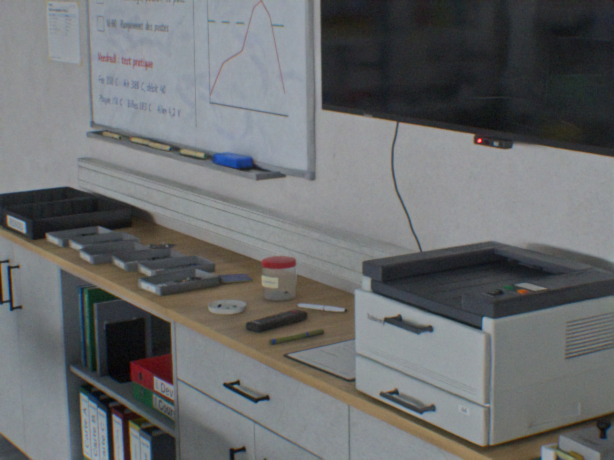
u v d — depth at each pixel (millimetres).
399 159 3105
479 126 2707
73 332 3907
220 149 3812
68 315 3890
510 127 2626
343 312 3152
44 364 4061
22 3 5053
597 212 2573
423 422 2406
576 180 2613
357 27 3032
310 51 3354
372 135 3187
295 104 3441
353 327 3031
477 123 2711
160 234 4083
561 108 2497
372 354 2507
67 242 3927
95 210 4396
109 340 3784
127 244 3855
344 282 3364
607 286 2351
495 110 2659
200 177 3963
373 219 3224
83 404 3912
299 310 3113
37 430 4189
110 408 3737
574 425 2373
